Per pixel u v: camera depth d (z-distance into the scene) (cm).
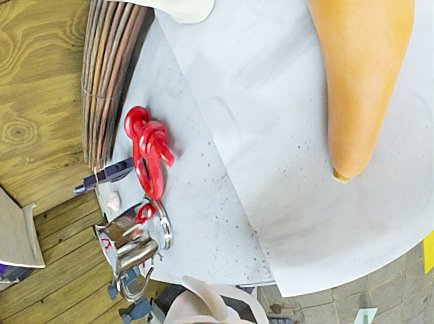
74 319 55.6
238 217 17.1
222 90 14.4
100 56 17.2
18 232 31.4
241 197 15.6
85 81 19.9
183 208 23.4
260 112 12.6
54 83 29.9
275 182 13.1
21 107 22.0
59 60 26.9
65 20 21.0
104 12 13.1
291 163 11.9
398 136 5.9
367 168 8.0
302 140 11.0
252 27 11.3
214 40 13.7
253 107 12.9
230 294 8.9
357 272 9.1
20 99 20.3
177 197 23.7
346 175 7.6
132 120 21.0
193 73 16.1
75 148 58.6
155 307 71.9
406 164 5.6
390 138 6.4
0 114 14.1
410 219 5.4
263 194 14.0
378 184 7.5
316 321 104.1
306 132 10.6
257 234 15.3
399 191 6.2
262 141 13.1
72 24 23.5
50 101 32.2
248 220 16.4
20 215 38.2
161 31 18.8
